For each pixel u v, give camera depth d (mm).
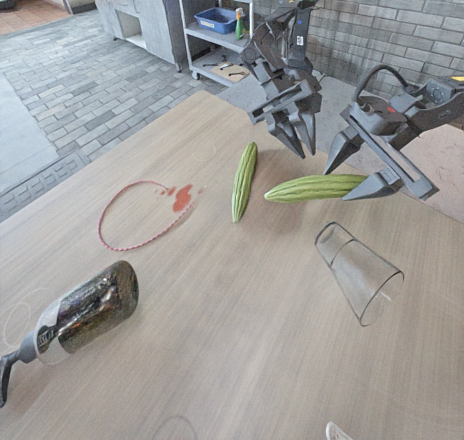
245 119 716
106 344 343
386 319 353
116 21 2664
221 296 382
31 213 506
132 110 1912
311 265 411
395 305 365
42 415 295
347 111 408
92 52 2819
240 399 299
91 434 283
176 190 536
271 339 341
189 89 2118
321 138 773
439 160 687
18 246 454
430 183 292
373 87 1770
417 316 354
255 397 300
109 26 2853
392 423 281
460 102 310
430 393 297
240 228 465
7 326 363
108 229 473
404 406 290
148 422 288
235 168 577
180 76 2302
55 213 504
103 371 323
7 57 2802
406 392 298
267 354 329
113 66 2524
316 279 395
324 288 385
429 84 351
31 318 370
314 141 409
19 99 2095
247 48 462
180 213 493
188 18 2179
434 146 728
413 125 337
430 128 322
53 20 3852
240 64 2134
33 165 1504
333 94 959
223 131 679
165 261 424
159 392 306
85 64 2581
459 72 1405
